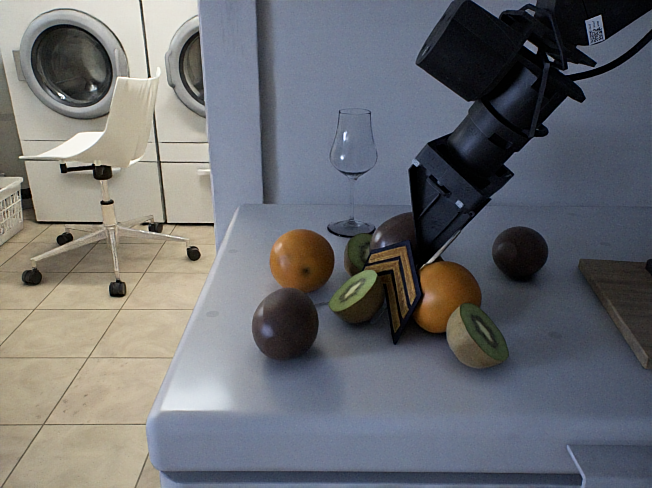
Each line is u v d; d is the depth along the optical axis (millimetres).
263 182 982
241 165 960
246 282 652
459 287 519
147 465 1530
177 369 498
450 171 515
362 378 488
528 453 450
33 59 2765
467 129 522
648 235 798
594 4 460
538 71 477
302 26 890
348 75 919
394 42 900
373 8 881
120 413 1718
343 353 522
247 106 922
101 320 2210
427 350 529
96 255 2765
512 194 1000
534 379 491
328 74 918
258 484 467
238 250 735
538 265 644
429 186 559
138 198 3075
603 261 684
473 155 522
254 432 442
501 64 471
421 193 566
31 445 1596
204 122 2917
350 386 478
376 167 979
